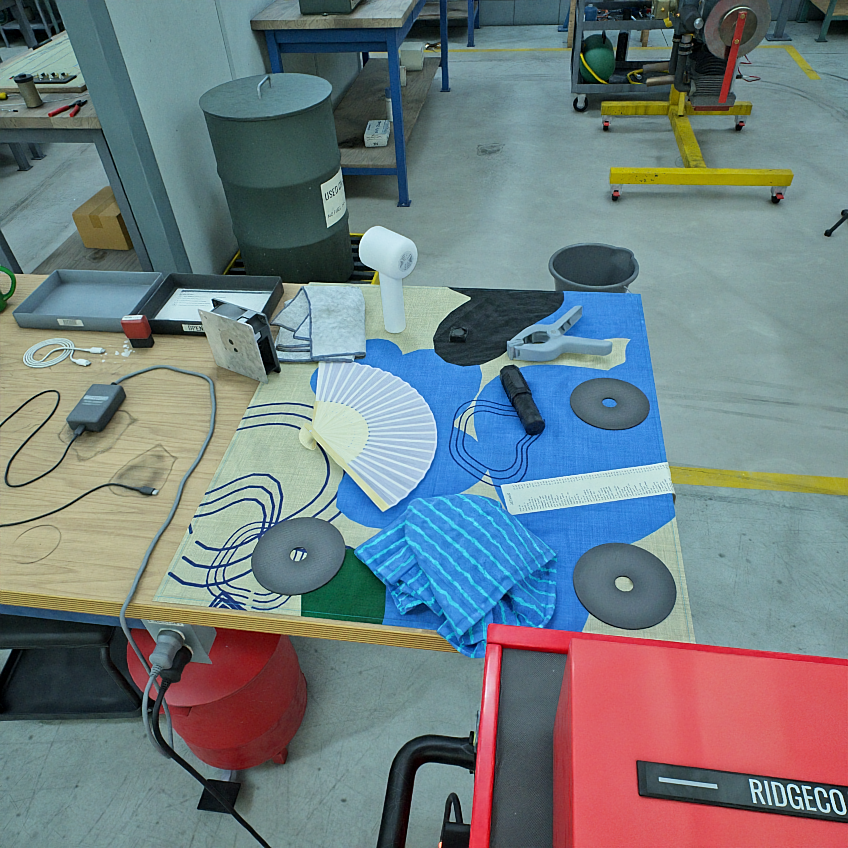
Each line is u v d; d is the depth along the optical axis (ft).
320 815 4.885
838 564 6.200
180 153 8.354
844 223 10.743
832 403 7.754
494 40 19.299
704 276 9.818
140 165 7.553
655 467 3.213
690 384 8.111
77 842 4.833
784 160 12.551
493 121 14.700
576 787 1.368
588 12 13.572
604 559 2.844
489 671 2.077
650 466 3.220
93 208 9.574
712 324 8.963
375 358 3.938
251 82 8.280
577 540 2.932
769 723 1.441
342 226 8.837
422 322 4.180
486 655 2.120
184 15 8.248
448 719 5.342
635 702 1.487
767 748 1.405
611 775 1.381
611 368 3.769
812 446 7.282
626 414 3.480
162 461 3.412
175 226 8.344
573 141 13.683
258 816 4.899
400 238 3.673
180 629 2.940
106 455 3.463
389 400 3.630
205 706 4.233
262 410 3.652
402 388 3.706
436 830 4.779
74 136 7.662
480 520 2.768
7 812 5.000
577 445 3.348
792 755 1.393
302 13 10.133
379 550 2.894
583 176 12.465
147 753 5.262
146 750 5.280
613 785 1.368
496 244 10.788
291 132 7.641
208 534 3.053
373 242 3.713
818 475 6.983
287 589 2.811
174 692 4.186
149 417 3.661
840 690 1.485
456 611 2.568
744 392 7.961
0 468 3.431
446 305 4.304
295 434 3.503
